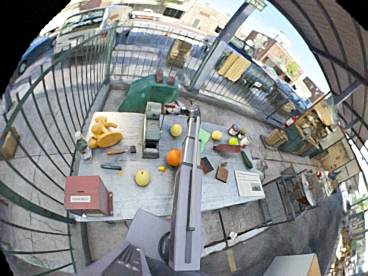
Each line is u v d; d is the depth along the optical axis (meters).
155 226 0.524
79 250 0.717
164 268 0.451
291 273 1.251
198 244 0.425
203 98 2.610
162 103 1.780
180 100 2.376
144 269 0.174
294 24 2.003
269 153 3.106
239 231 1.768
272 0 1.183
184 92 2.360
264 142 3.087
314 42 2.361
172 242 0.422
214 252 1.478
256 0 0.602
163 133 0.899
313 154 5.188
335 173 4.096
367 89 1.475
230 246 1.606
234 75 2.180
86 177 0.378
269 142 3.006
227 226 1.717
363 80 1.327
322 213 3.831
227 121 2.781
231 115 2.993
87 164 0.566
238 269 1.499
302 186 1.407
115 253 0.178
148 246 0.472
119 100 1.721
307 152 4.076
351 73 1.723
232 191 0.970
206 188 0.877
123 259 0.165
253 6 0.735
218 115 2.724
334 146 6.108
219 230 1.640
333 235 4.070
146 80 1.473
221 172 0.972
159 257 0.472
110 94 1.677
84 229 0.898
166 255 0.447
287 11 1.453
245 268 1.547
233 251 1.591
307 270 1.085
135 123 0.823
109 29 0.640
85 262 0.701
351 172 3.372
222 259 1.477
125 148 0.722
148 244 0.476
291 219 1.451
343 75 2.629
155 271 0.428
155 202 0.688
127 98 1.433
